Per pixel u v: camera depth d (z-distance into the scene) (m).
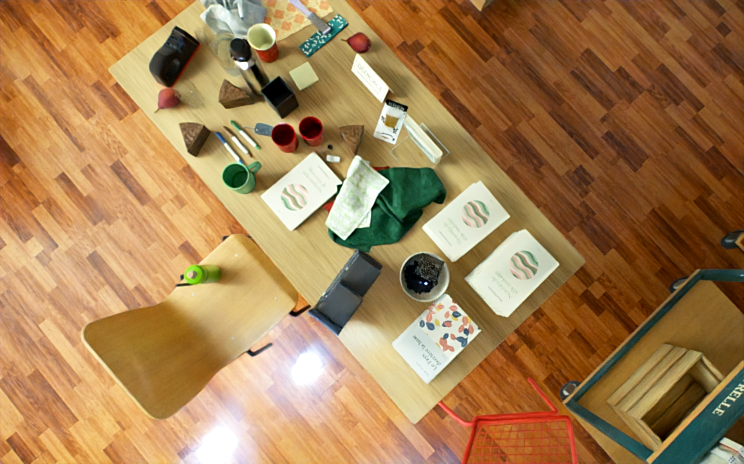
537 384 2.012
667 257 2.099
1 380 1.948
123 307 2.000
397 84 1.376
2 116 2.087
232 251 1.598
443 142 1.358
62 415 1.938
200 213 2.060
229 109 1.351
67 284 2.005
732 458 1.146
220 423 1.953
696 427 1.258
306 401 1.975
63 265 2.014
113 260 2.023
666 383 1.652
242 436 1.950
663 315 1.841
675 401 1.829
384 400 1.985
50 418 1.936
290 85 1.366
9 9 2.150
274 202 1.301
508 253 1.221
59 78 2.117
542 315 2.050
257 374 1.982
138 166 2.077
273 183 1.328
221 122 1.346
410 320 1.292
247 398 1.969
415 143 1.355
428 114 1.367
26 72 2.115
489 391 2.003
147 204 2.058
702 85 2.207
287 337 2.005
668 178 2.145
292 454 1.947
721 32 2.243
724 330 1.878
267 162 1.335
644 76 2.203
